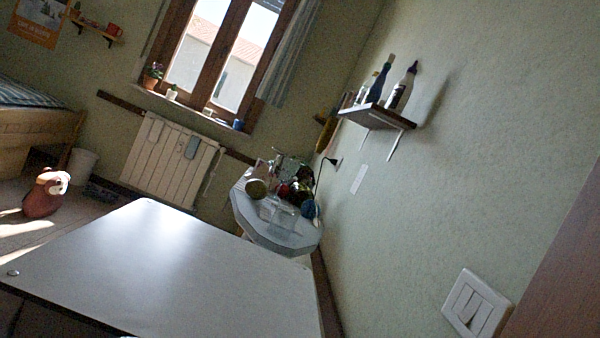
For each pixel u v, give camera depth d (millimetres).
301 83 3116
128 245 596
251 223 1004
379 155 1239
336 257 1198
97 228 603
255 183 1268
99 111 3043
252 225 991
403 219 829
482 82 751
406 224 802
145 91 2882
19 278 413
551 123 501
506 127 600
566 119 477
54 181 2178
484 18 886
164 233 701
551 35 589
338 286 1054
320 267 1272
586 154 422
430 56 1174
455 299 519
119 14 2951
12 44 2930
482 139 655
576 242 364
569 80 503
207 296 557
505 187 536
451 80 916
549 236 422
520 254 452
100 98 3029
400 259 757
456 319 498
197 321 487
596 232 348
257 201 1282
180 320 473
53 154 3066
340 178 1685
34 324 419
